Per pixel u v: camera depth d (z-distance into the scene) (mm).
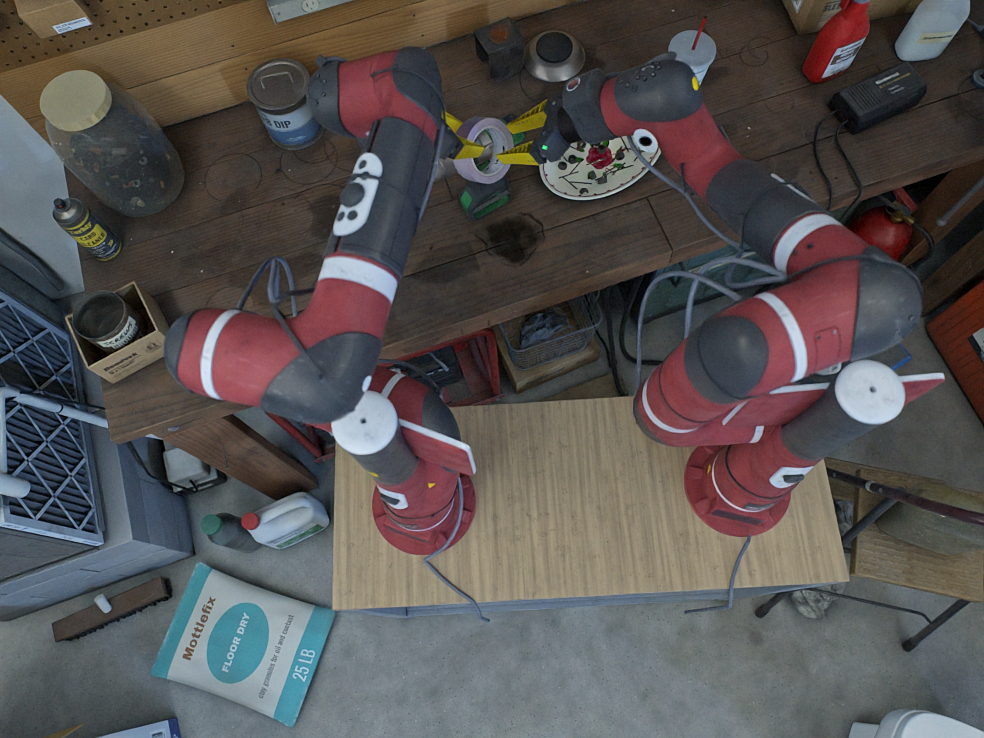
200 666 2131
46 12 1323
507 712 2126
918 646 2145
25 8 1312
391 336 1516
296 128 1621
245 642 2141
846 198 1624
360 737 2118
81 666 2214
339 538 1466
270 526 2101
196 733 2138
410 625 2219
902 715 1734
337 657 2195
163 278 1583
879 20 1751
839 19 1550
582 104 1058
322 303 806
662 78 992
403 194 850
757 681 2129
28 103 1541
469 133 1219
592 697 2131
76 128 1390
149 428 1473
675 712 2109
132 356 1458
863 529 1698
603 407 1539
